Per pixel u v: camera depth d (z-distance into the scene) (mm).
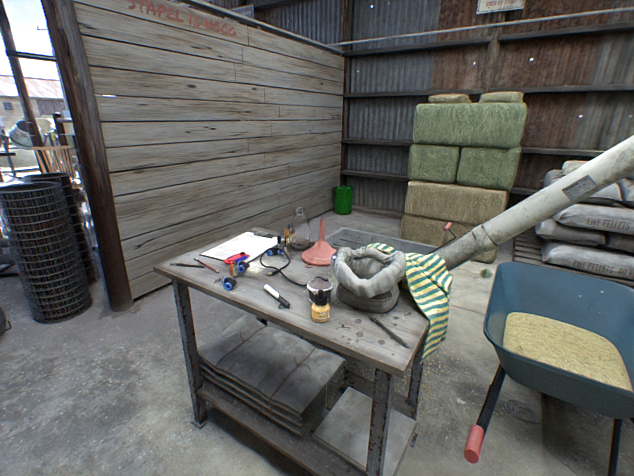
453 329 2119
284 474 1252
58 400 1568
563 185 1186
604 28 2848
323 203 4455
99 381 1681
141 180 2233
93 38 1838
